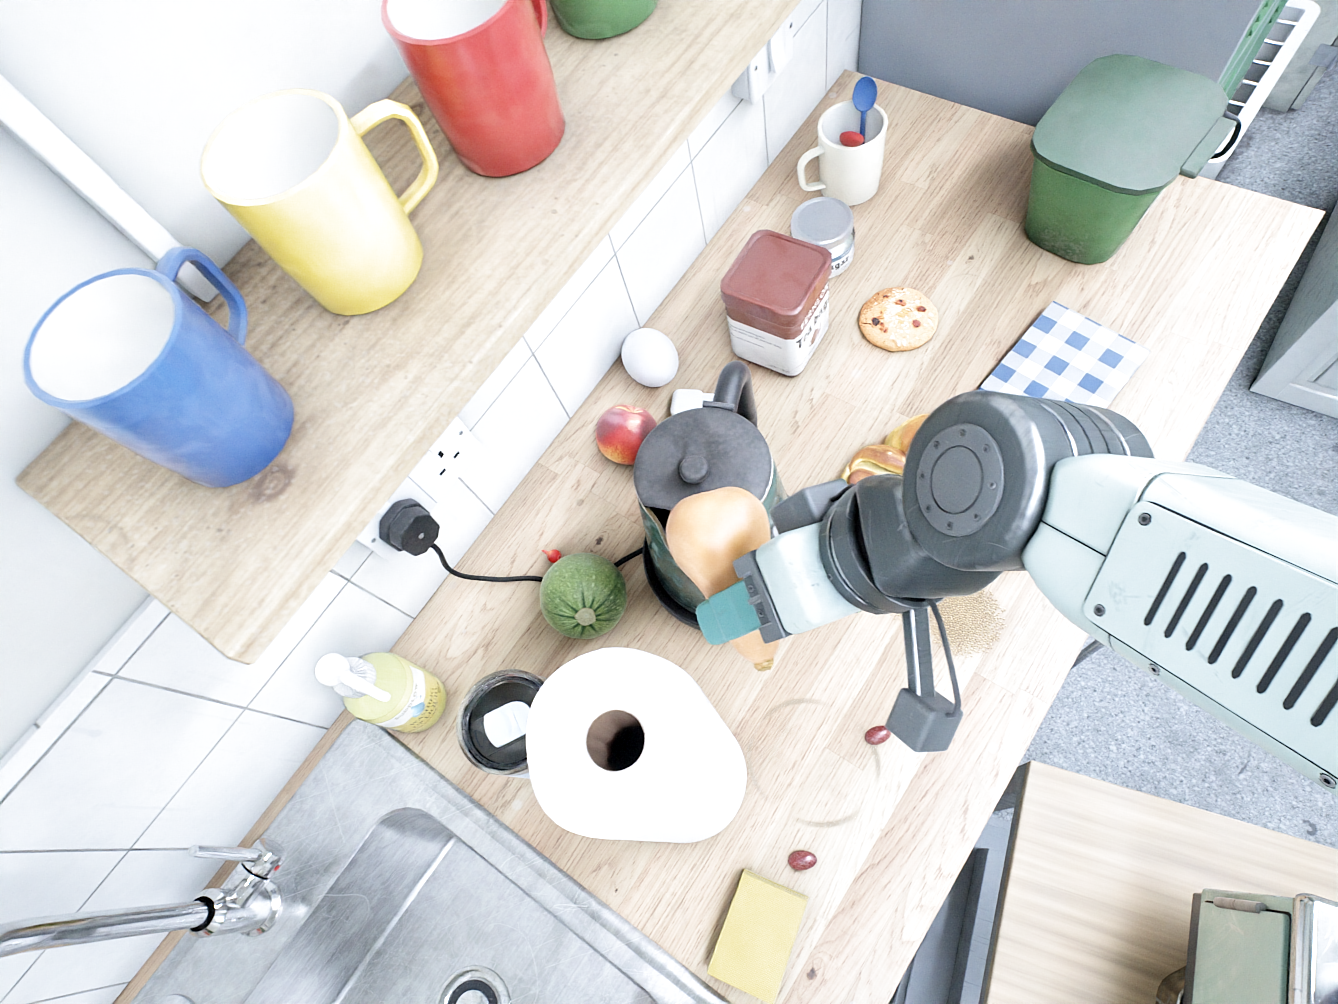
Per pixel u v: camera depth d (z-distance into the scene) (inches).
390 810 32.23
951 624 31.58
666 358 36.06
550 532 35.95
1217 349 34.25
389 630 34.15
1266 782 59.16
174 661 25.17
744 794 30.43
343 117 16.06
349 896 33.07
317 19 19.52
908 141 41.26
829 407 36.13
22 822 23.52
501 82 17.57
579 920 29.56
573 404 37.59
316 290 18.08
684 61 20.56
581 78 20.93
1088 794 31.55
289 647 29.35
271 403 17.17
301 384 18.50
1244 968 23.31
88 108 16.64
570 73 21.07
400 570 32.72
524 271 18.72
